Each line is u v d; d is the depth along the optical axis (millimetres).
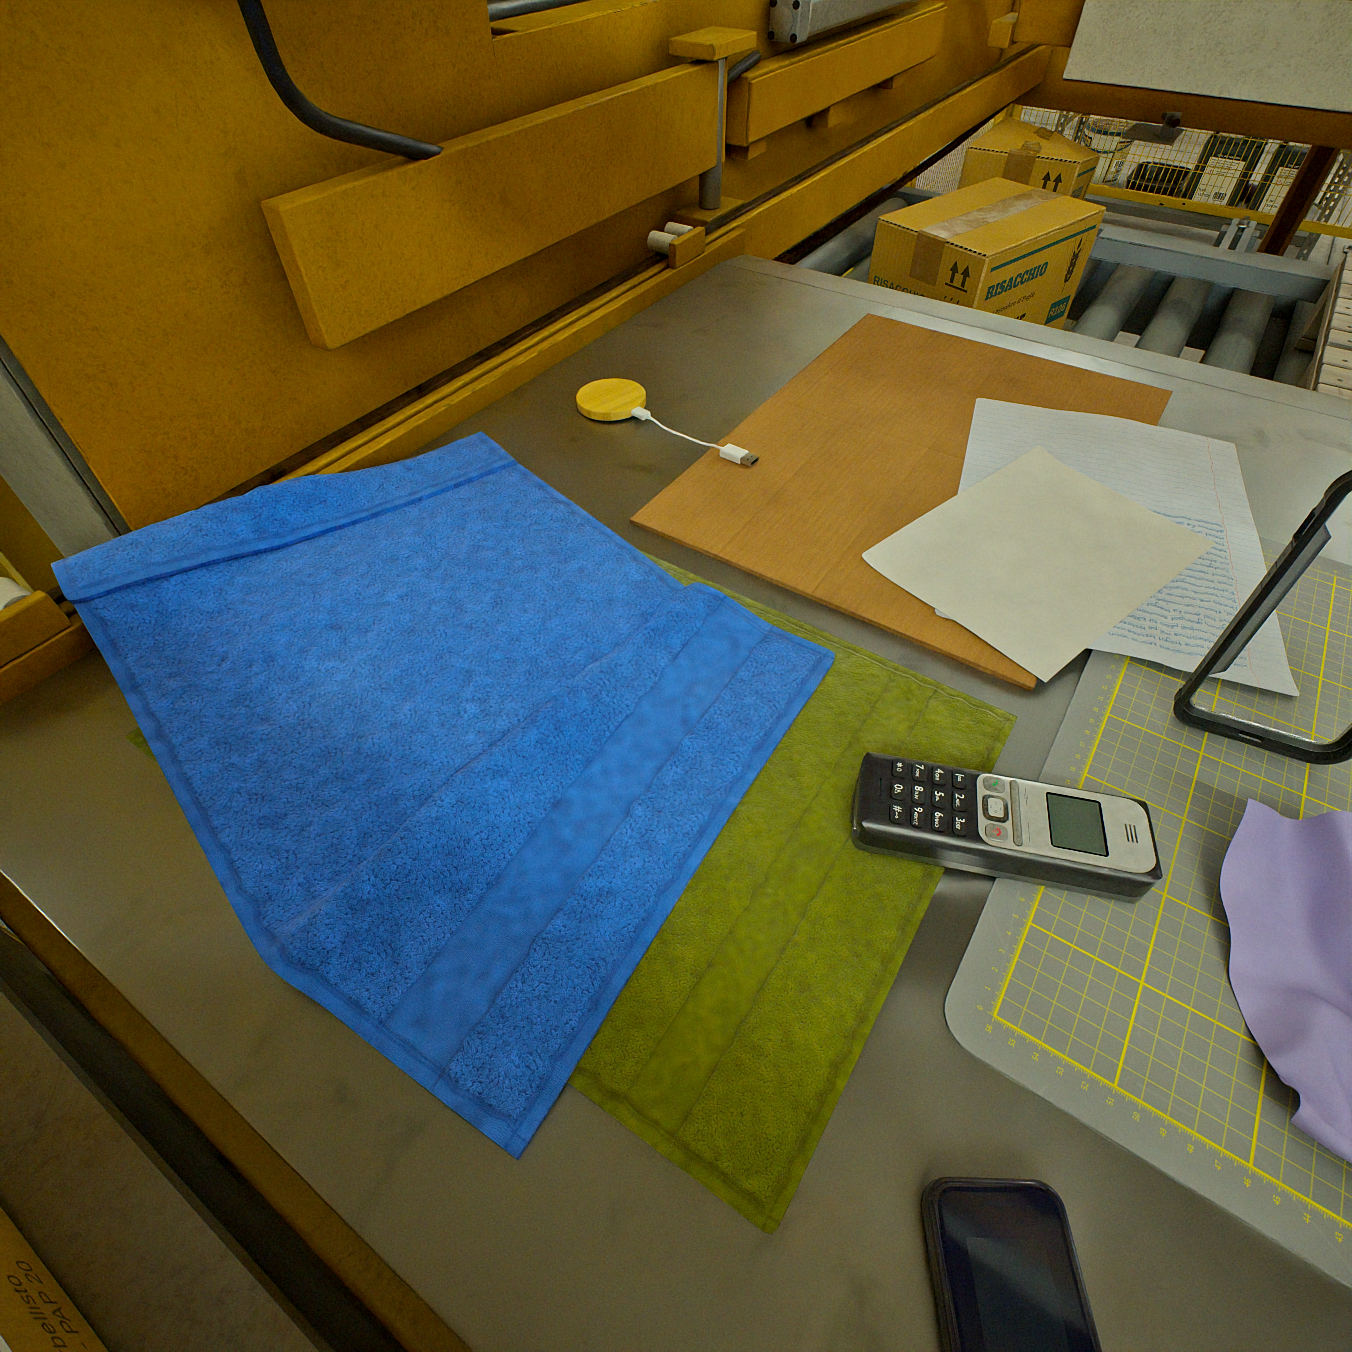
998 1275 264
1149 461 614
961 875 378
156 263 531
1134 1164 296
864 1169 296
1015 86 1583
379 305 626
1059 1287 261
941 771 386
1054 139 1465
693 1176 292
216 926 361
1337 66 1188
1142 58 1303
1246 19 1210
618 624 487
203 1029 331
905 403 674
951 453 621
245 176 555
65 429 530
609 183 789
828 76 1073
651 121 803
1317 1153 297
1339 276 1220
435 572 521
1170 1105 308
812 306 819
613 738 425
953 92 1344
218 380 598
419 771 412
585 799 400
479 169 652
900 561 530
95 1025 719
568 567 524
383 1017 330
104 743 433
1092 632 481
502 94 707
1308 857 362
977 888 373
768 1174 293
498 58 689
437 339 757
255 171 559
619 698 437
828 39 1083
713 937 355
